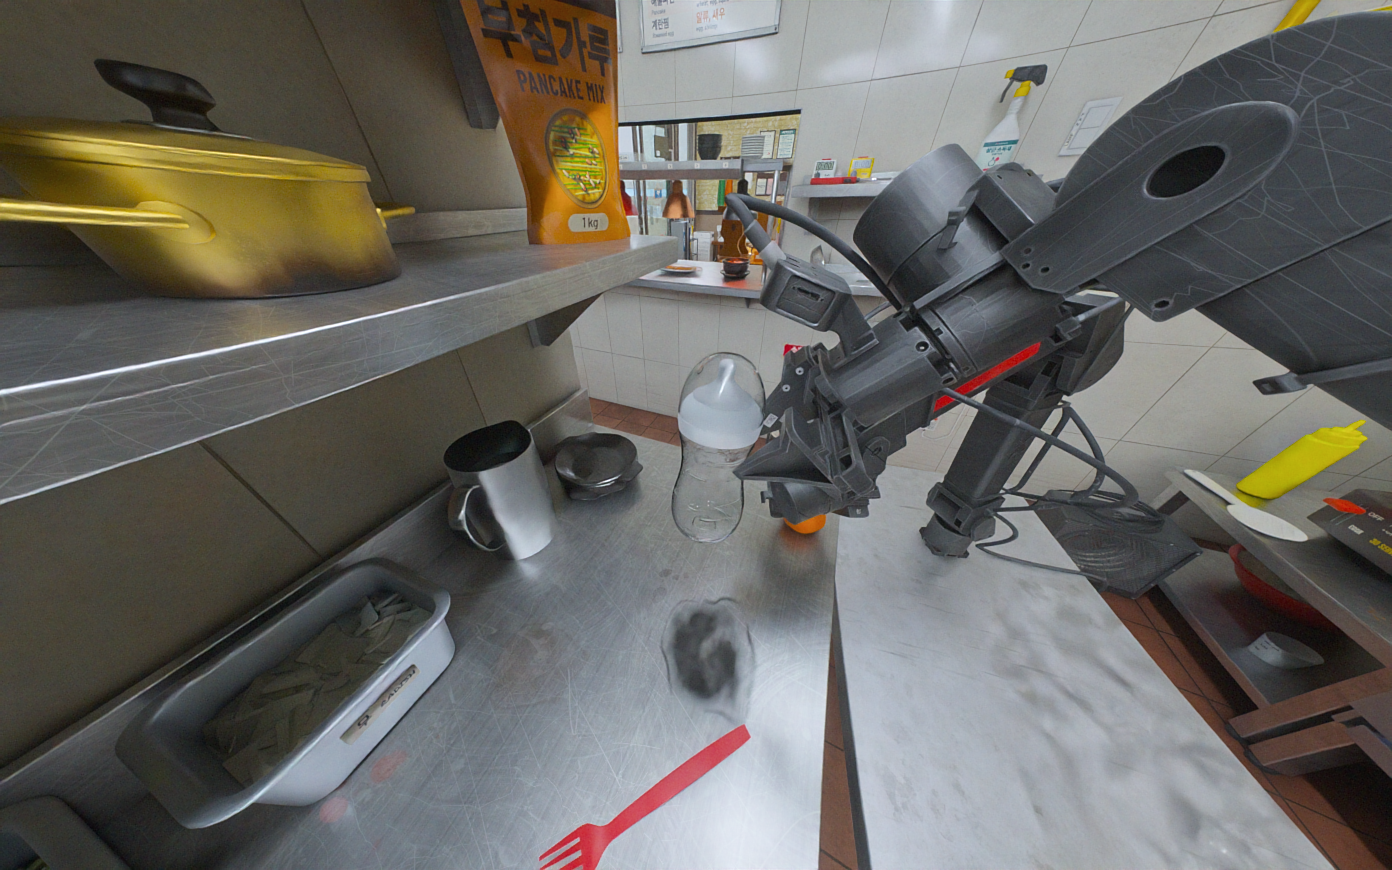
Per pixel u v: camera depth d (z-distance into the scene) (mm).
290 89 356
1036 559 621
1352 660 1148
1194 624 1218
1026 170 194
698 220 6987
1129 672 490
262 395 180
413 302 234
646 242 483
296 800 330
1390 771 870
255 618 393
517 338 635
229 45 327
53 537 306
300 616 401
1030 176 193
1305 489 1257
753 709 397
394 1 411
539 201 432
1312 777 1051
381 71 409
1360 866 945
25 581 303
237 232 213
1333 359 127
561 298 341
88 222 183
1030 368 418
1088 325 356
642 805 336
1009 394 448
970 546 640
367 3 393
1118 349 385
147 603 350
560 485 689
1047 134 1212
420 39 435
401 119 430
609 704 401
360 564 439
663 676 422
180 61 310
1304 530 1122
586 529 600
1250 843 385
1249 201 127
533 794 348
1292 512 1176
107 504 320
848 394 228
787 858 318
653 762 364
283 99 354
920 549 634
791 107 1405
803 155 1459
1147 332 1358
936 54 1215
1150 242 138
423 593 409
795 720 390
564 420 762
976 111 1240
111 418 149
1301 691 1076
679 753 369
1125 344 1394
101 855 273
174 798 290
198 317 199
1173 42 1074
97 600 329
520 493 491
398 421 489
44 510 301
